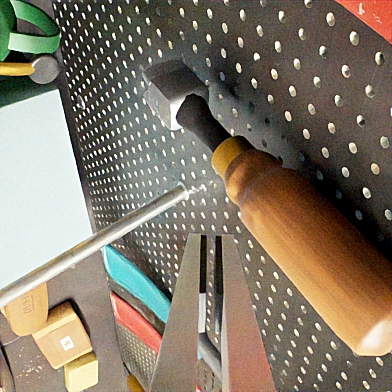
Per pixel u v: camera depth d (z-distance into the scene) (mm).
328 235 220
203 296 159
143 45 345
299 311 315
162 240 480
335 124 221
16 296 331
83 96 502
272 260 317
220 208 348
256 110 266
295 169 258
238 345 136
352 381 296
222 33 263
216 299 160
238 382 124
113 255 572
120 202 545
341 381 307
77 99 513
